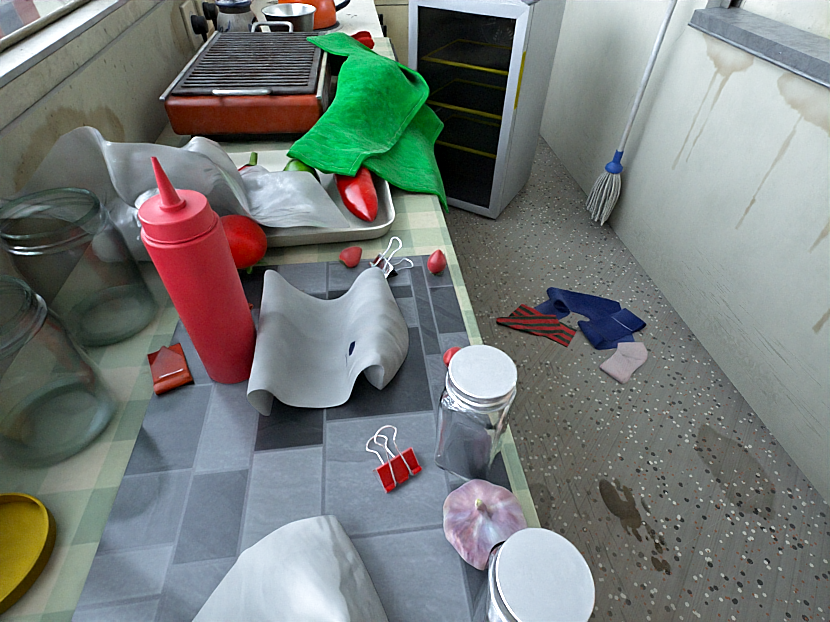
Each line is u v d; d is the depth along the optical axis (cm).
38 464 36.7
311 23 107.7
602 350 159.4
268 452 37.2
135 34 77.5
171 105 72.5
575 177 245.7
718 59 145.9
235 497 34.6
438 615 29.3
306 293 51.0
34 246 49.8
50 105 54.4
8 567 31.3
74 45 61.6
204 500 34.4
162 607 29.6
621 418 139.8
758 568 110.8
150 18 84.0
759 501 122.2
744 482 125.9
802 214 122.2
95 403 40.7
